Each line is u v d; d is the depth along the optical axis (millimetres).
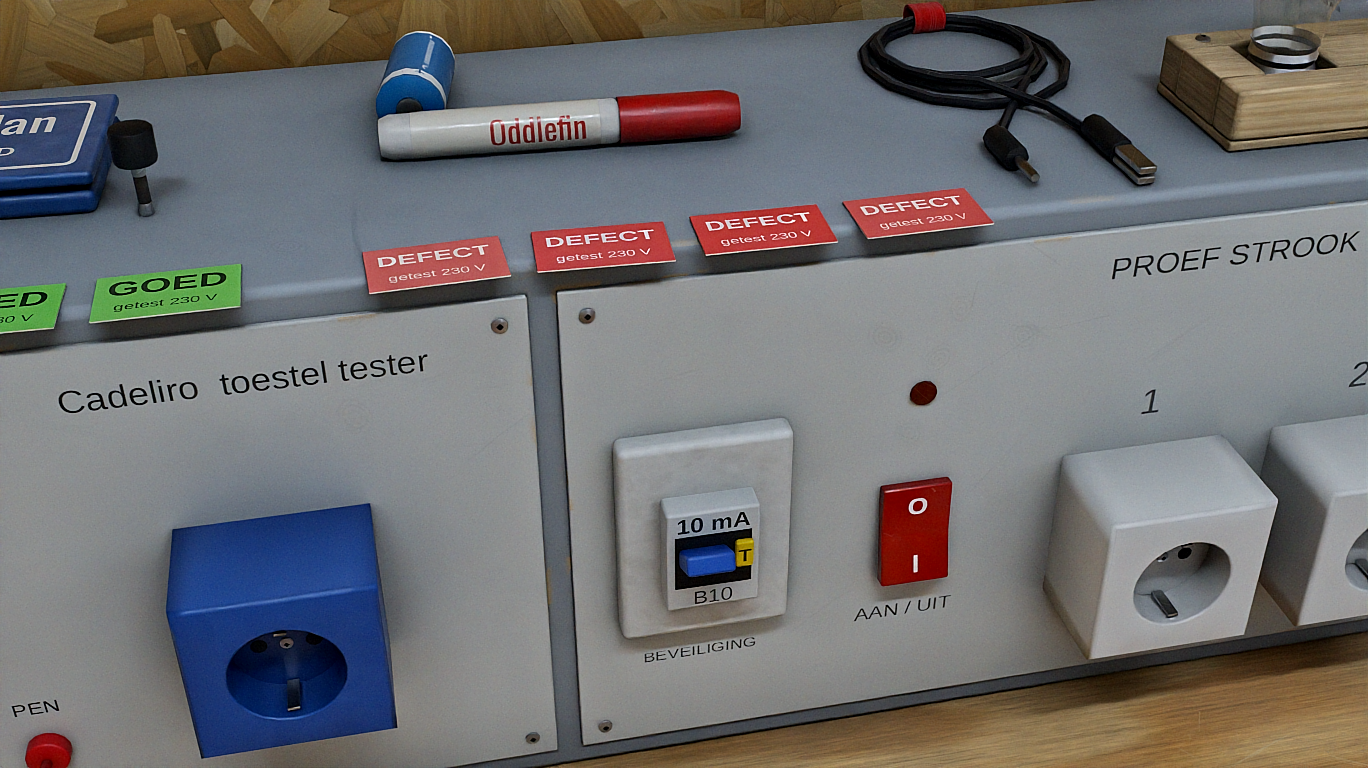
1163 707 692
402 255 534
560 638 625
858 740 676
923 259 563
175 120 628
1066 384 608
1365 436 637
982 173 586
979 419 608
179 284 518
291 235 548
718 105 600
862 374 584
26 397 517
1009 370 598
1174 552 629
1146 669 712
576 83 658
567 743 657
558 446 575
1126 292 590
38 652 572
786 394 582
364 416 548
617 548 599
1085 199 569
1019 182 580
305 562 541
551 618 618
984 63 674
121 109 637
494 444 566
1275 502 603
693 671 647
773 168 590
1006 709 691
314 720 557
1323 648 723
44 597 560
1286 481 637
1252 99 588
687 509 578
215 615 523
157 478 544
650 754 670
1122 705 693
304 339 527
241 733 553
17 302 508
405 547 582
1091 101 641
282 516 562
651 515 586
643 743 666
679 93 603
